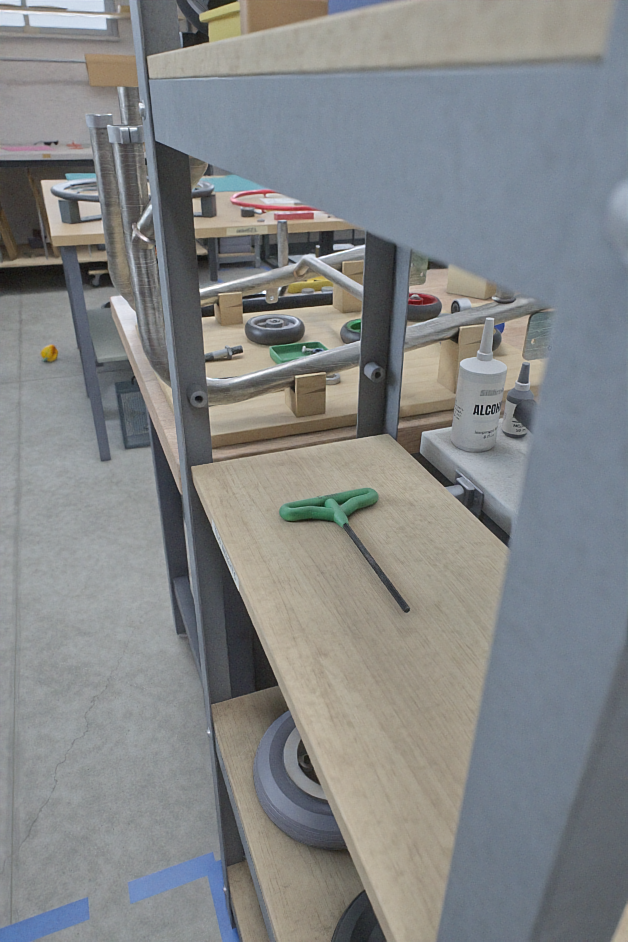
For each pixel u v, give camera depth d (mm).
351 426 866
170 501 1568
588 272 123
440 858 361
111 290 4817
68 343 3815
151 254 746
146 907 1201
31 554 2096
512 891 191
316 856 761
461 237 165
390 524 637
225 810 1074
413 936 328
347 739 426
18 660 1710
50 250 4891
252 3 353
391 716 442
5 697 1606
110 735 1515
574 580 141
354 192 218
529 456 149
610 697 139
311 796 774
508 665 172
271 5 357
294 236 5878
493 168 149
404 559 589
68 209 2293
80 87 4814
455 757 415
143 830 1324
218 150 371
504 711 178
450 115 161
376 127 196
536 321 920
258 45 282
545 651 156
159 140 539
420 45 169
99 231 2216
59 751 1478
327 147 232
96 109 4911
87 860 1272
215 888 1227
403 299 721
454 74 157
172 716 1562
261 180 308
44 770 1437
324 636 505
